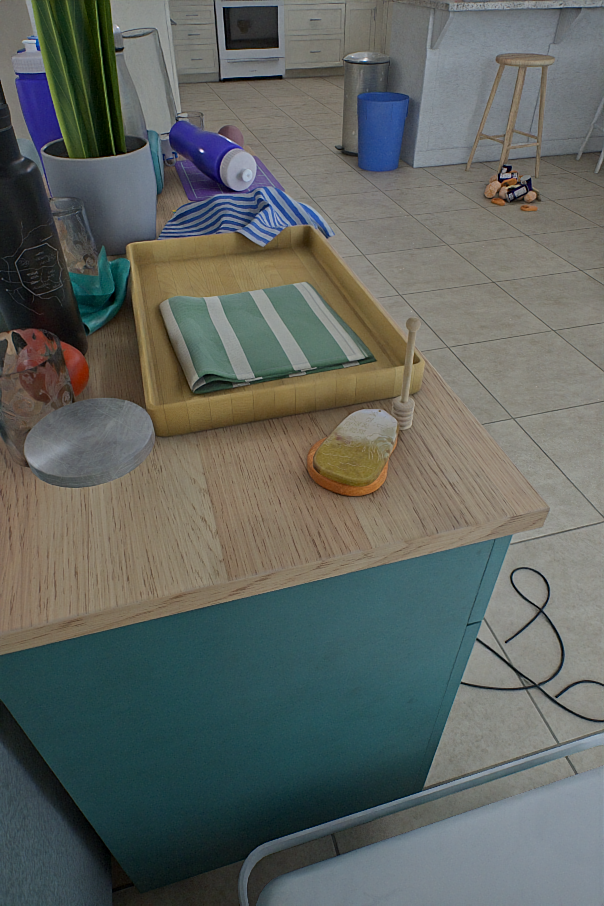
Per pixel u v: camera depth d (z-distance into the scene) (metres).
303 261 0.817
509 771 0.797
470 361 2.111
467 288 2.568
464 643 0.606
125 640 0.440
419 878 0.607
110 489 0.481
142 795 0.620
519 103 3.735
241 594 0.424
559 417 1.856
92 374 0.612
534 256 2.834
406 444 0.523
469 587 0.532
